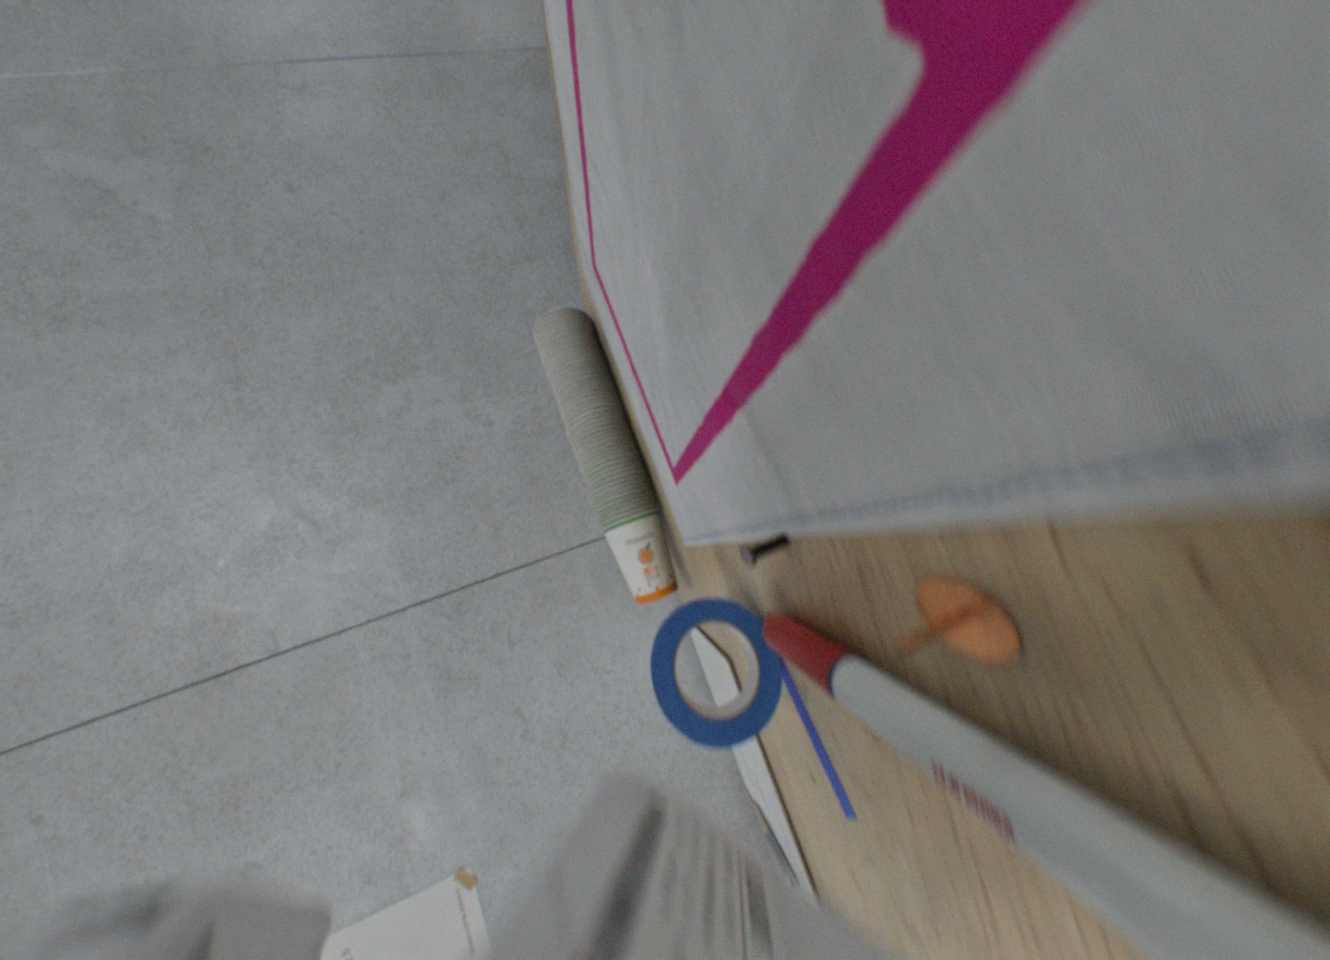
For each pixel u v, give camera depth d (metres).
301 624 0.485
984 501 0.058
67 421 0.475
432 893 0.465
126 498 0.473
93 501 0.467
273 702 0.467
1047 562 0.053
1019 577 0.058
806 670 0.117
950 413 0.059
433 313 0.579
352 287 0.564
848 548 0.098
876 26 0.051
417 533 0.526
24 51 0.535
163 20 0.576
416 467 0.540
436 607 0.516
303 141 0.585
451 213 0.610
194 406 0.502
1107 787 0.056
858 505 0.088
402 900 0.458
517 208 0.632
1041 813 0.056
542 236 0.632
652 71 0.112
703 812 0.535
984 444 0.055
